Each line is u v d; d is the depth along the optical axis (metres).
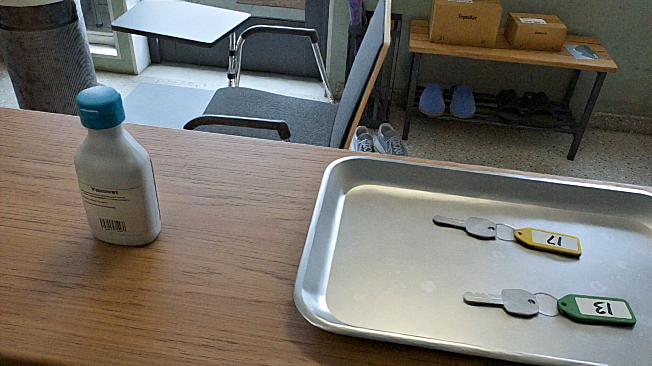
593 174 2.334
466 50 2.208
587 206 0.468
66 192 0.458
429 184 0.481
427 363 0.338
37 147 0.511
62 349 0.334
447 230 0.438
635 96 2.547
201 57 2.989
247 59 2.954
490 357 0.322
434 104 2.376
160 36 1.489
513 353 0.323
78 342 0.338
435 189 0.479
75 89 1.648
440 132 2.560
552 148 2.492
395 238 0.427
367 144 2.255
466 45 2.244
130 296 0.370
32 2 1.460
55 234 0.416
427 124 2.615
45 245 0.406
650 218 0.457
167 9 1.632
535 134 2.588
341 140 1.330
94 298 0.367
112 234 0.402
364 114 2.516
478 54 2.192
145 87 2.769
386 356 0.341
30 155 0.499
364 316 0.362
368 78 1.229
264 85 2.868
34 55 1.539
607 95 2.565
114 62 2.868
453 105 2.407
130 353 0.334
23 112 0.561
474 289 0.387
